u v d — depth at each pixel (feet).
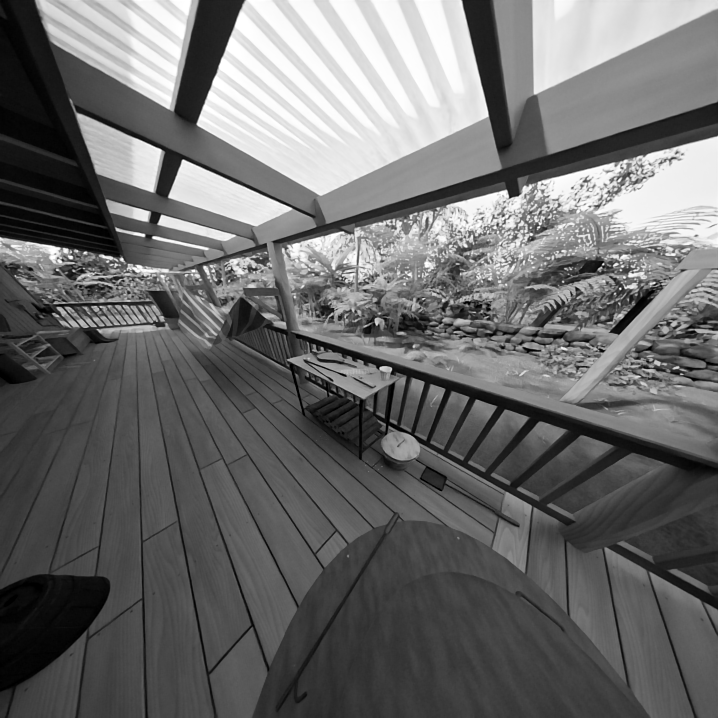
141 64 1.832
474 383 3.146
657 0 1.210
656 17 1.285
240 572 2.761
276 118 2.273
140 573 2.739
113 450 4.745
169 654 2.141
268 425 5.676
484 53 1.178
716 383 8.393
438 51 1.535
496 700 1.339
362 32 1.479
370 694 1.378
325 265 23.234
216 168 2.546
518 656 1.516
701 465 1.930
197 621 2.369
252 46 1.605
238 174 2.715
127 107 1.951
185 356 11.020
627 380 8.681
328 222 3.570
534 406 2.578
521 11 1.154
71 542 3.052
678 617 2.437
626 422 2.267
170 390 7.467
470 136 1.930
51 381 8.005
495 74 1.277
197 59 1.641
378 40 1.526
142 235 8.135
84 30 1.612
